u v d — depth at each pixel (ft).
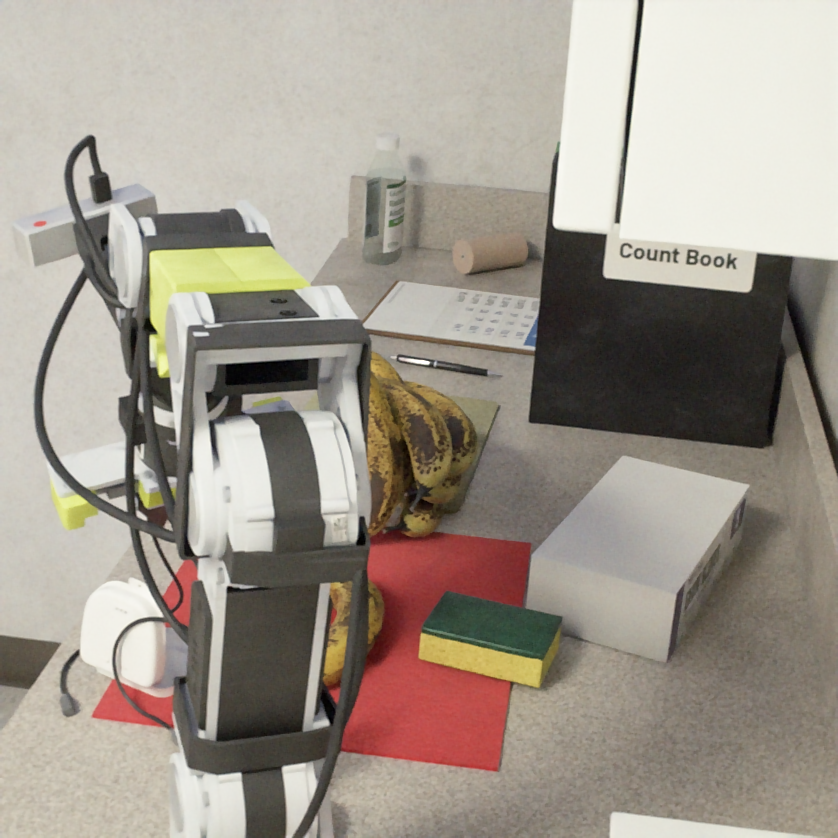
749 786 3.498
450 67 7.281
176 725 2.567
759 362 5.263
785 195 1.423
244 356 2.165
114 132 7.638
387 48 7.288
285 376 2.301
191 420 2.152
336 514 2.170
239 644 2.375
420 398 4.454
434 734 3.608
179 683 2.573
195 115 7.546
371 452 4.350
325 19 7.277
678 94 1.402
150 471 3.054
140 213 3.146
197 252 2.553
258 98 7.469
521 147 7.379
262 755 2.494
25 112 7.663
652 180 1.436
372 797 3.382
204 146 7.600
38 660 8.912
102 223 3.087
